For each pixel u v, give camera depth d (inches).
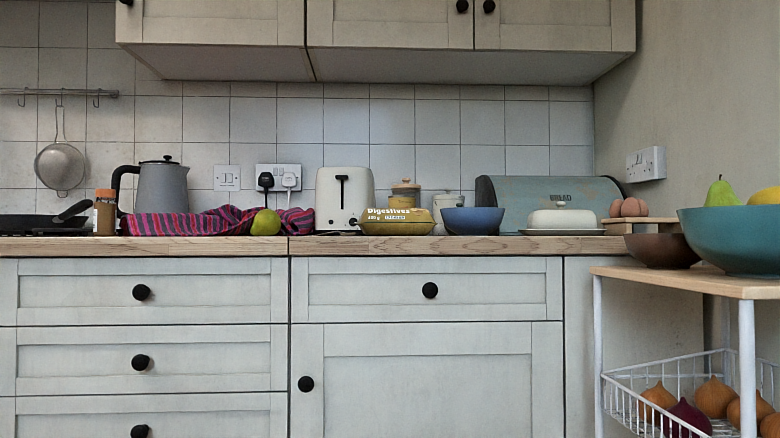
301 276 43.60
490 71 63.26
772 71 39.07
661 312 45.19
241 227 49.97
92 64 66.01
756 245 26.98
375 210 46.90
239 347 43.47
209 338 43.06
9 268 42.34
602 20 56.86
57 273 42.54
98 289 42.98
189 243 42.40
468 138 68.38
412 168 67.84
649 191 56.02
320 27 54.85
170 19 54.03
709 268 37.53
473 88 68.58
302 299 43.55
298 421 43.26
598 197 56.72
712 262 30.29
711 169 45.96
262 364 43.54
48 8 65.89
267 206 65.04
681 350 45.20
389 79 66.44
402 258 44.11
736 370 42.86
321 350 43.52
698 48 47.76
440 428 44.20
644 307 45.12
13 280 42.33
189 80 66.74
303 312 43.53
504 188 57.08
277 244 42.78
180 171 60.29
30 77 65.55
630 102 60.04
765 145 39.75
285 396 43.26
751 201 30.19
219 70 62.73
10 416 42.04
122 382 42.59
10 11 65.63
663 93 53.38
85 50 66.01
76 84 65.83
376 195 67.52
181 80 66.82
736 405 34.88
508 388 44.61
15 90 63.66
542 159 68.82
